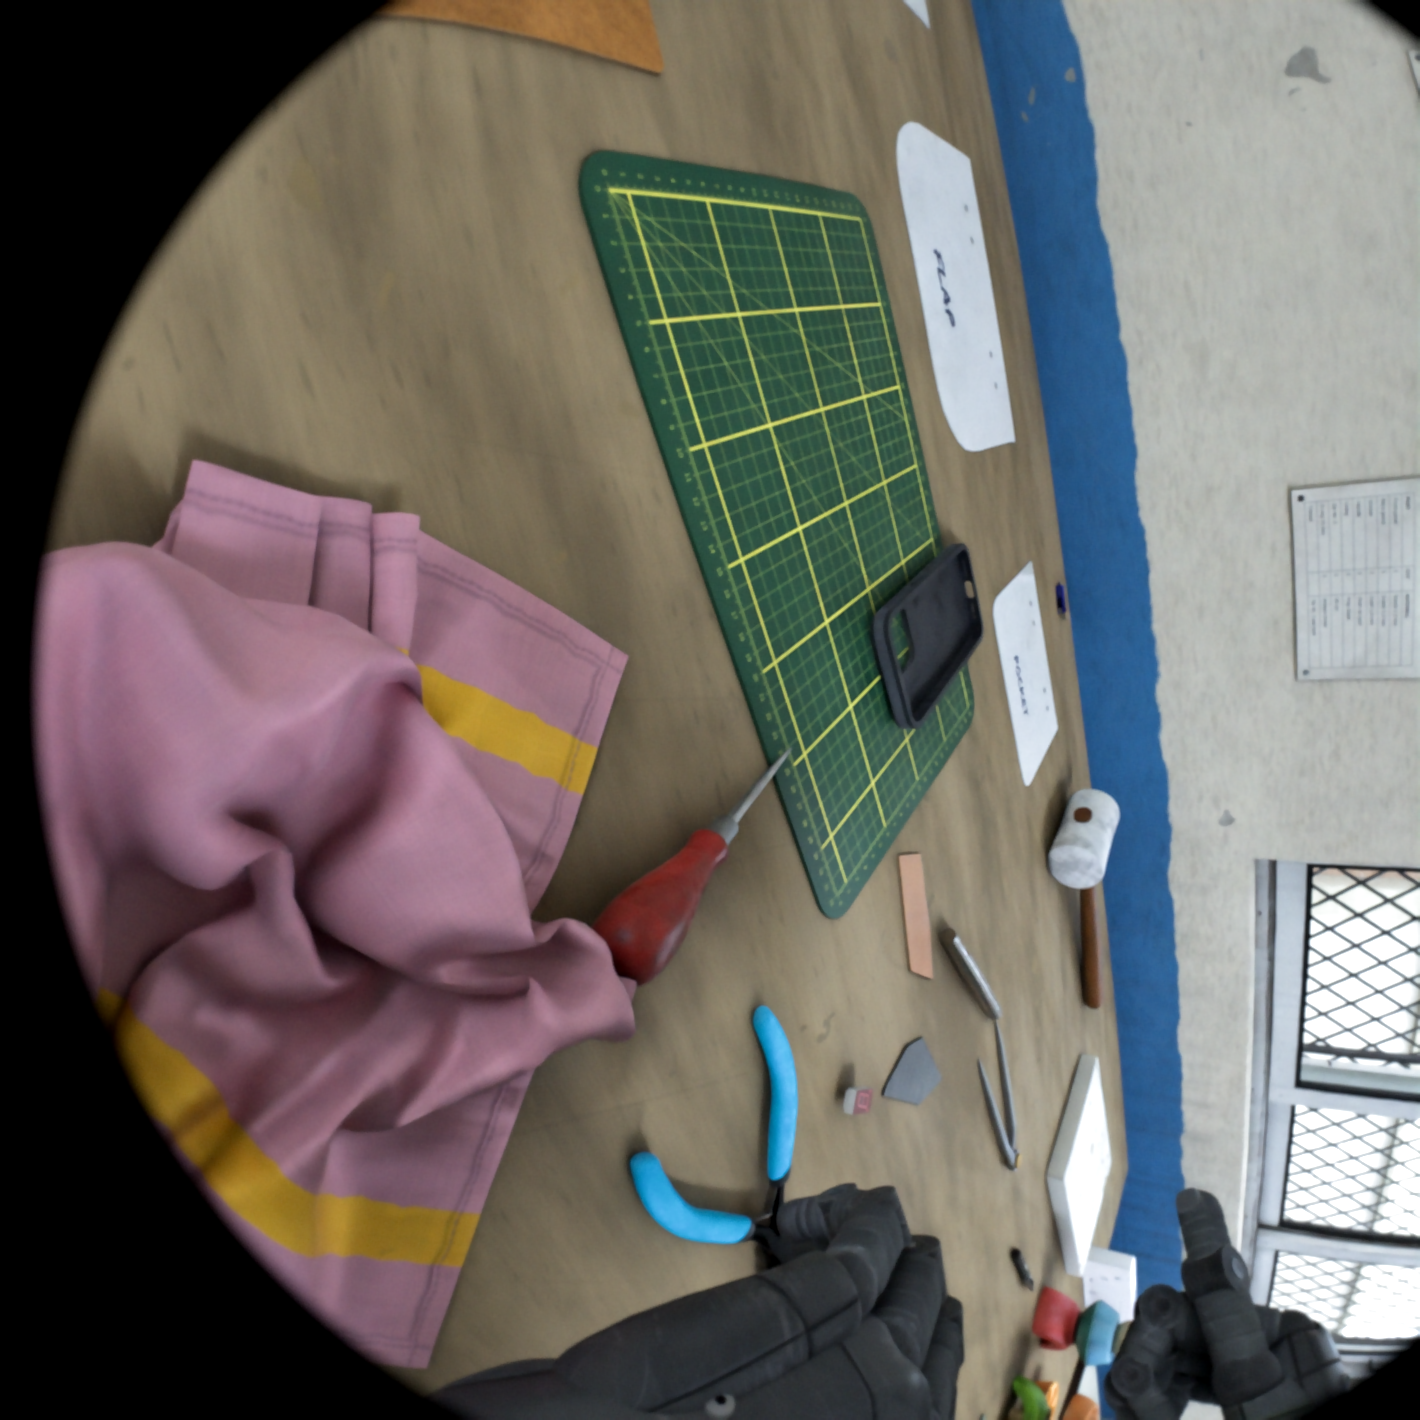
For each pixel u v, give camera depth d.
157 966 0.132
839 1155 0.379
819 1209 0.197
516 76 0.217
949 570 0.514
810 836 0.360
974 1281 0.547
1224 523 0.763
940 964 0.497
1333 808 0.824
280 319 0.162
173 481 0.143
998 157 0.661
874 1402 0.128
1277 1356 0.199
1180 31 0.598
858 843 0.400
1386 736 0.768
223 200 0.143
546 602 0.235
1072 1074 0.806
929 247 0.507
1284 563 0.751
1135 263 0.703
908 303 0.477
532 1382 0.108
